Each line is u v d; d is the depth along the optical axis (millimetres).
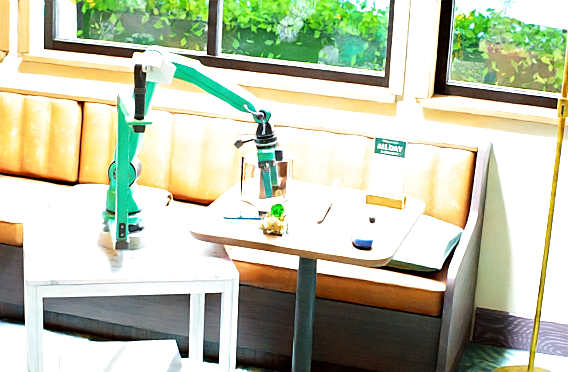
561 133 4076
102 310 4499
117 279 3365
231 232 3572
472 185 4433
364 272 4156
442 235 4236
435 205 4462
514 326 4656
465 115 4508
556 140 4431
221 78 3482
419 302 4099
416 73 4506
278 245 3493
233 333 3492
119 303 4469
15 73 5022
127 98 3220
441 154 4432
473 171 4421
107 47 4975
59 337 4563
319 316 4242
